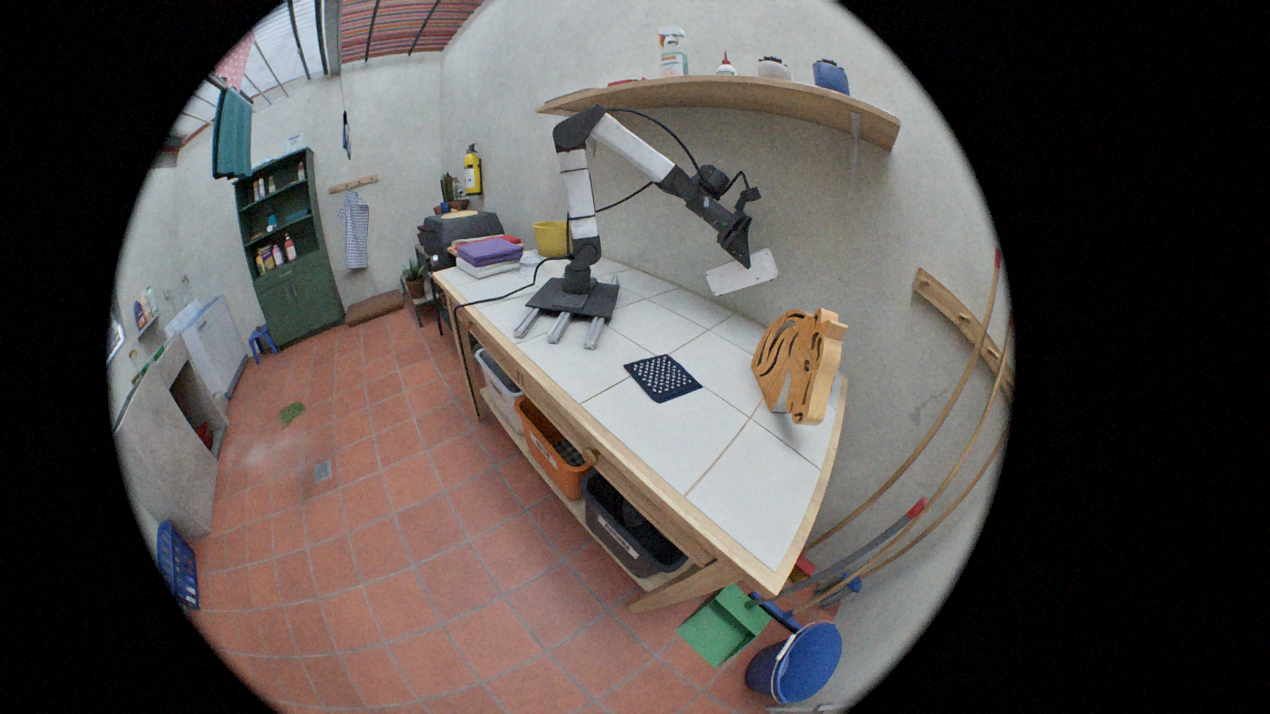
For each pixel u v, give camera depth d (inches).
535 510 39.29
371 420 52.00
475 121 57.99
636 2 13.78
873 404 15.94
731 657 17.13
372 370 65.98
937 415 8.19
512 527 36.80
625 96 21.29
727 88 12.88
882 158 7.25
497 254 33.35
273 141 39.24
